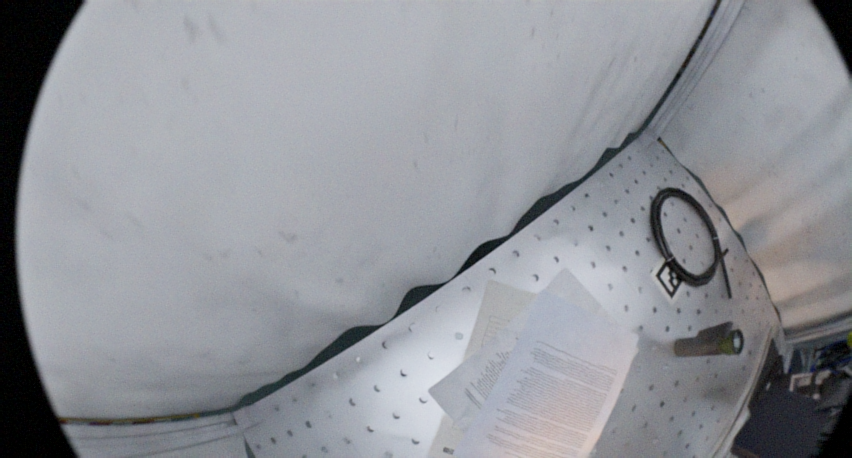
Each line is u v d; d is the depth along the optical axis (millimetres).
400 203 161
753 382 212
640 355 310
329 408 302
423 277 337
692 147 417
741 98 230
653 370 296
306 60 62
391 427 292
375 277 240
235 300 129
